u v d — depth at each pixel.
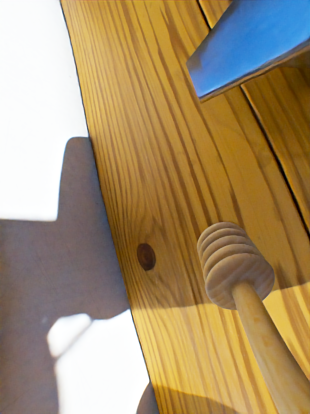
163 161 0.154
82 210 0.169
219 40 0.057
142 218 0.163
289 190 0.108
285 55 0.051
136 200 0.167
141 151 0.166
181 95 0.147
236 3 0.054
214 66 0.058
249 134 0.119
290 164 0.106
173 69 0.151
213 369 0.125
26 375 0.095
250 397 0.113
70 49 0.239
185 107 0.145
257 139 0.117
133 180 0.170
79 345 0.121
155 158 0.158
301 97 0.103
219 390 0.123
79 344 0.121
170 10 0.155
